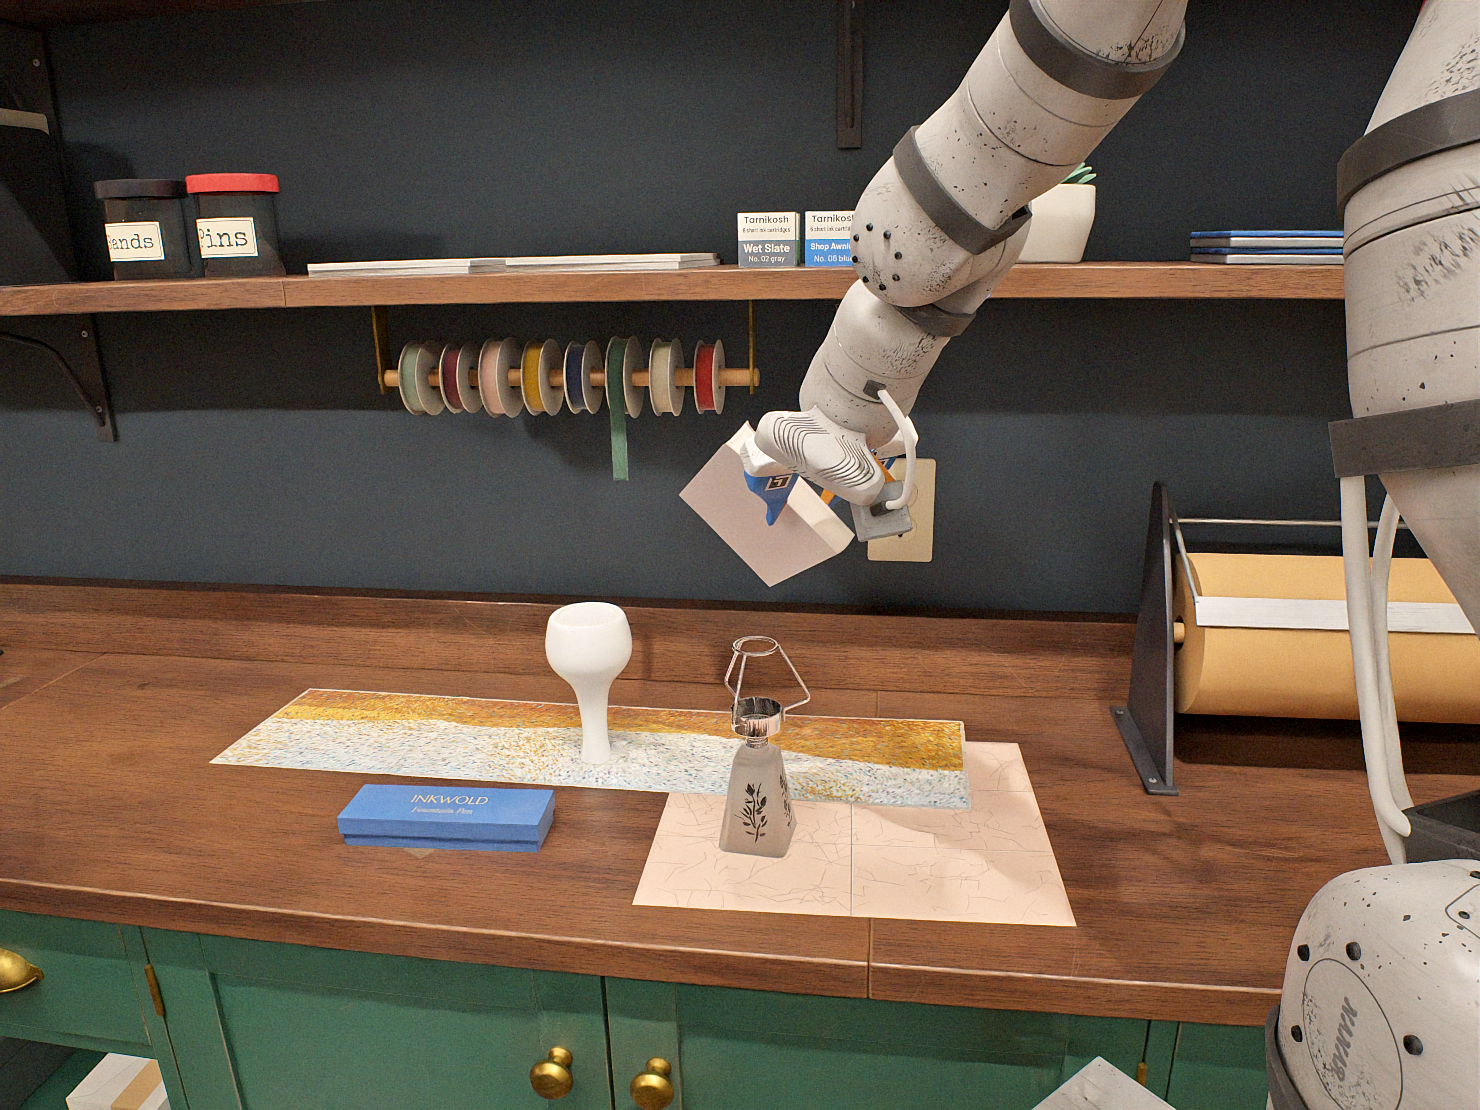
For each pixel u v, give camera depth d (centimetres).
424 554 116.5
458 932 71.8
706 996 72.9
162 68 103.7
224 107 104.1
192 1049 82.7
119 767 94.9
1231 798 86.6
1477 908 25.1
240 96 103.5
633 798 88.8
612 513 111.6
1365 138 26.6
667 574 112.8
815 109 96.0
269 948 77.8
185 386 114.5
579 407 91.4
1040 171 44.9
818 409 65.3
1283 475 99.9
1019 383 101.1
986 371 101.2
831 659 109.2
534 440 110.3
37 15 98.5
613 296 78.9
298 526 117.8
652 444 108.5
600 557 113.4
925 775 91.5
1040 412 101.6
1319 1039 28.0
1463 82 24.6
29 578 124.2
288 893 75.8
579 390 89.5
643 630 111.4
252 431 115.0
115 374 115.3
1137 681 98.9
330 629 117.2
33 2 93.5
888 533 66.5
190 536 120.4
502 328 107.0
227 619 119.0
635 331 105.1
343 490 115.5
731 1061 75.2
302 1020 80.5
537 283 79.4
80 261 111.7
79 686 113.4
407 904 74.5
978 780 90.6
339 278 81.7
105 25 103.2
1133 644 103.8
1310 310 94.9
